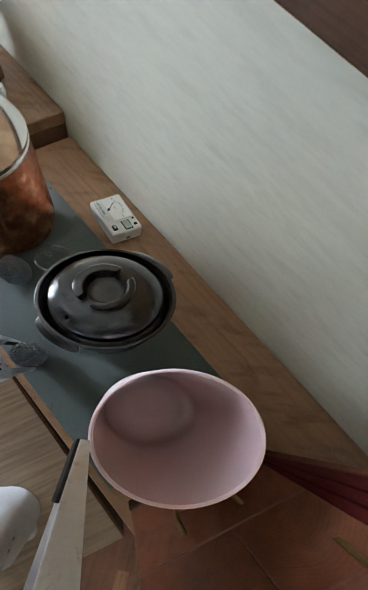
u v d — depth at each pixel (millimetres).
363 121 154
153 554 234
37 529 401
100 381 383
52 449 422
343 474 236
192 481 215
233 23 173
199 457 256
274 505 227
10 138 251
